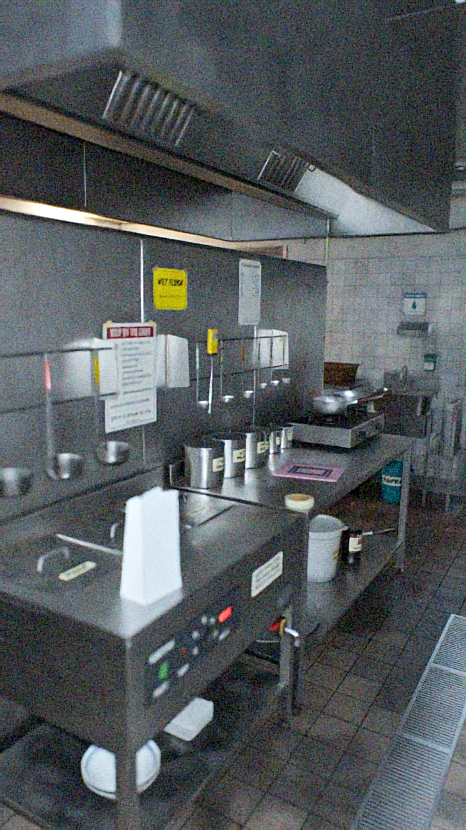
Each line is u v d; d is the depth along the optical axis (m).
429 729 2.189
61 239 1.821
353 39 1.863
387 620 2.956
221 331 2.664
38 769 1.729
